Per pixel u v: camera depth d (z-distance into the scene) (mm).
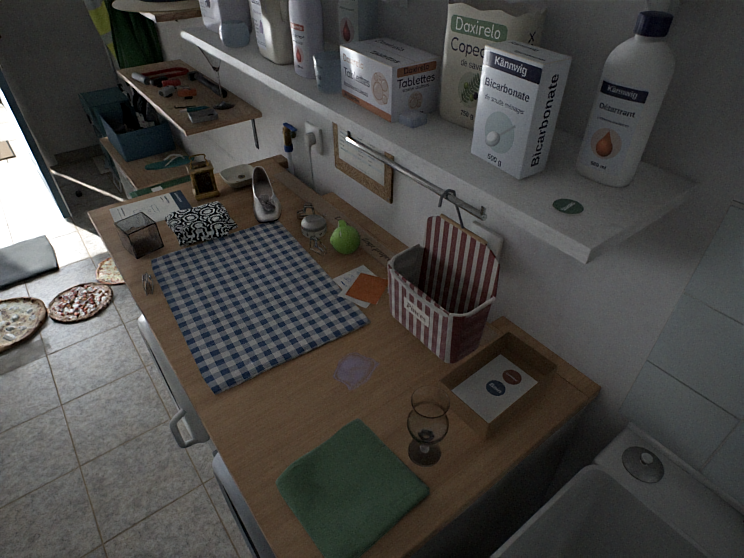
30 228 2960
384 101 796
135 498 1665
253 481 780
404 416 874
